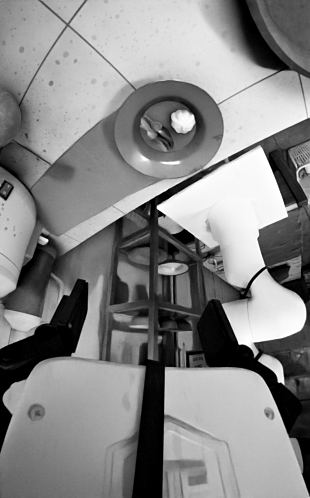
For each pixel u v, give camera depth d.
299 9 0.088
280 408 0.066
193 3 0.111
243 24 0.123
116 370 0.058
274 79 0.170
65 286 0.682
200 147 0.254
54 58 0.154
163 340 0.995
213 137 0.234
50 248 0.546
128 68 0.176
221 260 1.550
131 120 0.217
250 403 0.052
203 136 0.240
